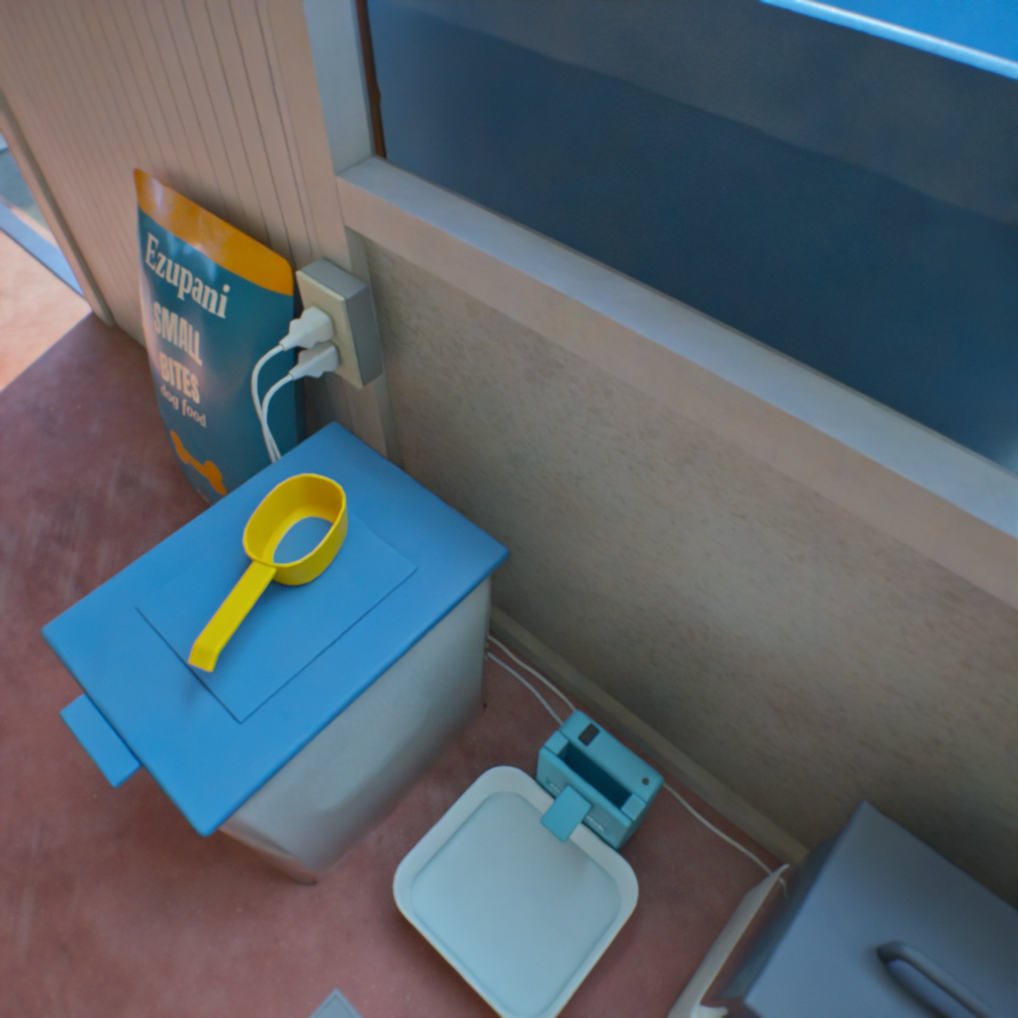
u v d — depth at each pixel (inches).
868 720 24.38
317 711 23.37
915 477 16.77
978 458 17.10
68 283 61.53
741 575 24.41
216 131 28.74
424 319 28.17
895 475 16.96
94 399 53.04
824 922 20.38
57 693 39.12
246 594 23.99
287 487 26.99
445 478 35.44
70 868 33.72
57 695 39.05
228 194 31.32
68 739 37.57
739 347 19.52
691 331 19.91
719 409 19.55
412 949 31.90
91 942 31.82
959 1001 18.08
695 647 29.17
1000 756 21.07
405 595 26.00
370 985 31.02
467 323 26.40
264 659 24.34
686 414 20.53
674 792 35.96
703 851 34.42
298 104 23.98
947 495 16.45
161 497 47.45
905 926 20.27
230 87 26.12
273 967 31.39
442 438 33.14
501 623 40.36
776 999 19.24
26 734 37.69
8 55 39.37
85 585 43.33
